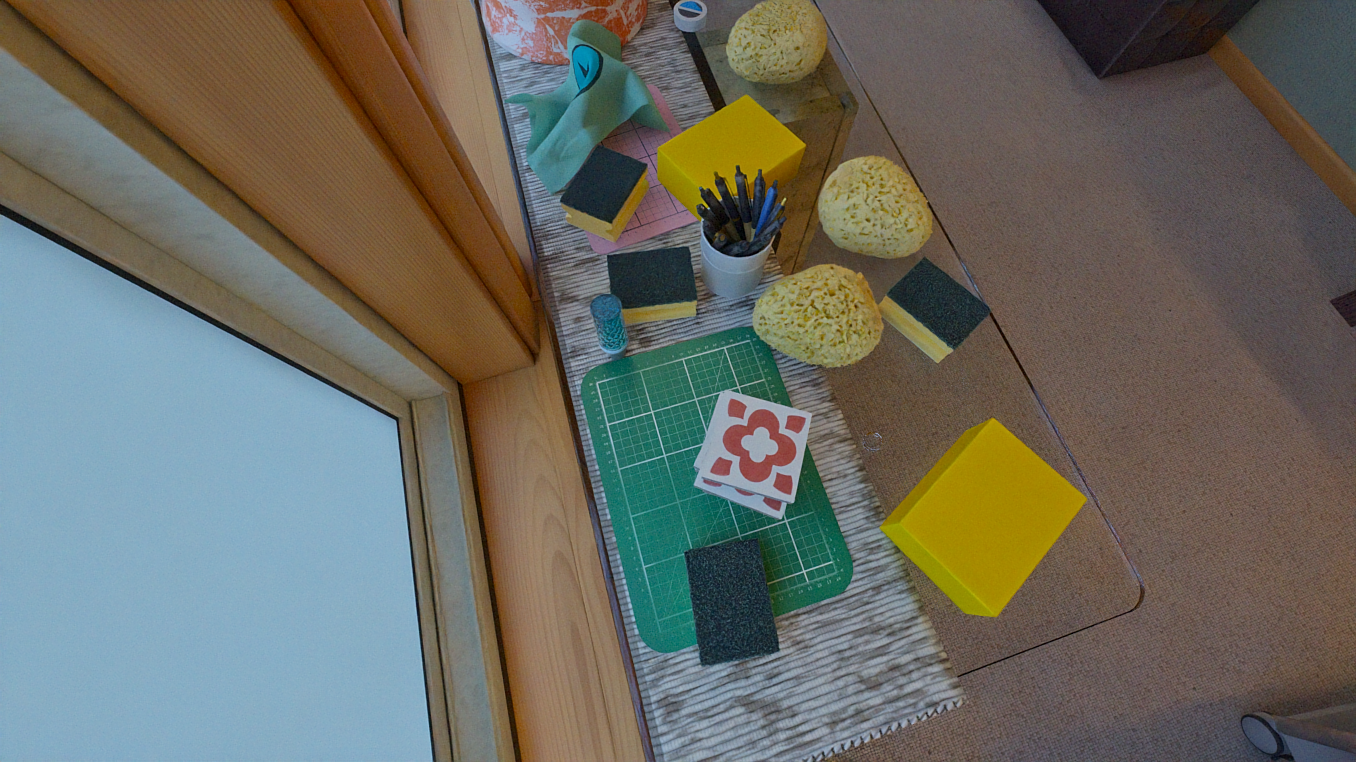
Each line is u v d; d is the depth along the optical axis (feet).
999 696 3.783
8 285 0.752
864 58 6.077
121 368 0.886
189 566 0.910
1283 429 4.545
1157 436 4.503
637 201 2.178
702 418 1.880
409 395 1.897
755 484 1.488
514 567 1.843
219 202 0.998
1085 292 5.004
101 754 0.708
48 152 0.800
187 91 0.835
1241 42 5.915
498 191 2.424
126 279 0.940
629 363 1.952
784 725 1.536
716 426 1.547
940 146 5.622
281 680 1.037
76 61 0.775
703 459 1.564
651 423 1.871
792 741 1.516
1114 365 4.735
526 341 2.026
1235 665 3.881
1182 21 5.492
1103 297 4.987
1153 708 3.772
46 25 0.711
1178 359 4.768
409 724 1.417
